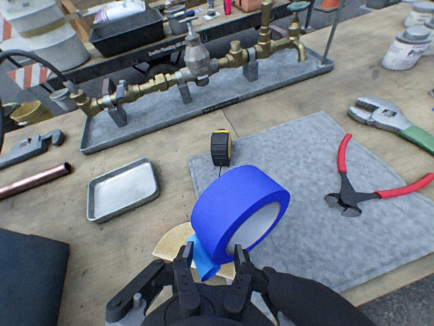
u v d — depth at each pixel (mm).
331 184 327
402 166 329
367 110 423
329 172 342
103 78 2855
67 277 312
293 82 523
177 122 504
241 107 505
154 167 428
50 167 492
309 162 362
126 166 418
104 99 486
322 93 485
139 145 483
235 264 190
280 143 402
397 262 246
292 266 264
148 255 312
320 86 504
